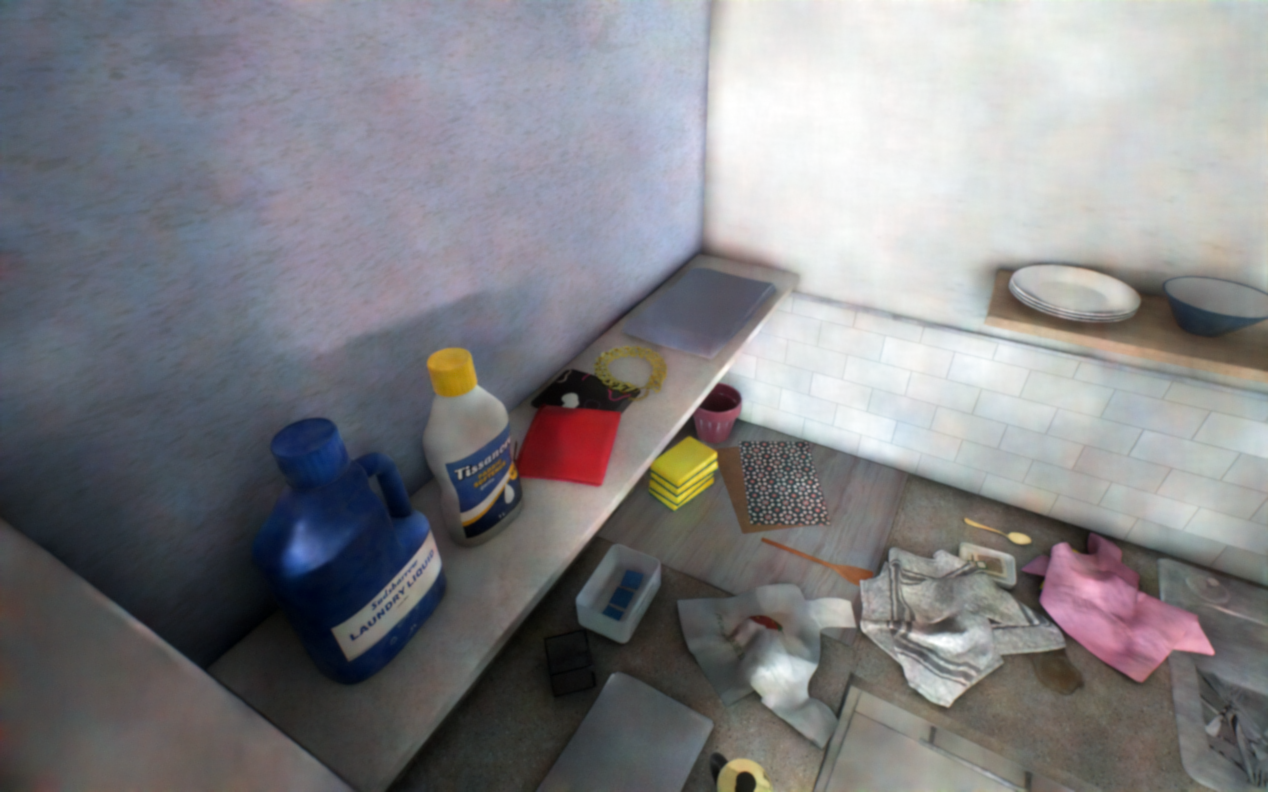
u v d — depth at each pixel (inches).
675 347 46.53
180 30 19.97
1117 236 44.19
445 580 29.69
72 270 19.32
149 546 23.64
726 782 35.05
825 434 65.90
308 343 27.00
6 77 17.05
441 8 28.00
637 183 47.35
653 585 50.80
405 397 32.88
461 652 27.40
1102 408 50.56
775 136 52.37
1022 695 44.66
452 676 26.51
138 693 12.73
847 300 56.97
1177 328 41.15
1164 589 51.37
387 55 26.36
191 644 26.27
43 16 17.33
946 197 48.31
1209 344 39.50
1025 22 40.58
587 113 39.50
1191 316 39.27
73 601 14.58
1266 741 47.53
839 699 44.71
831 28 46.14
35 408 19.52
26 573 15.29
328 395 28.65
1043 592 49.62
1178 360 38.84
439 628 28.38
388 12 25.86
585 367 45.39
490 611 29.05
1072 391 51.02
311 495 22.30
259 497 27.05
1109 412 50.46
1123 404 49.61
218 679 26.70
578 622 50.30
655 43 44.00
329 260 26.74
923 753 49.62
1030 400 53.12
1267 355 38.35
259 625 28.73
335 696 25.92
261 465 26.69
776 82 50.05
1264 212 39.86
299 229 25.18
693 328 47.93
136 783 11.38
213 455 24.75
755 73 50.48
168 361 22.35
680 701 44.88
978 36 42.12
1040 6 39.83
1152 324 41.63
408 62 27.32
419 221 30.36
